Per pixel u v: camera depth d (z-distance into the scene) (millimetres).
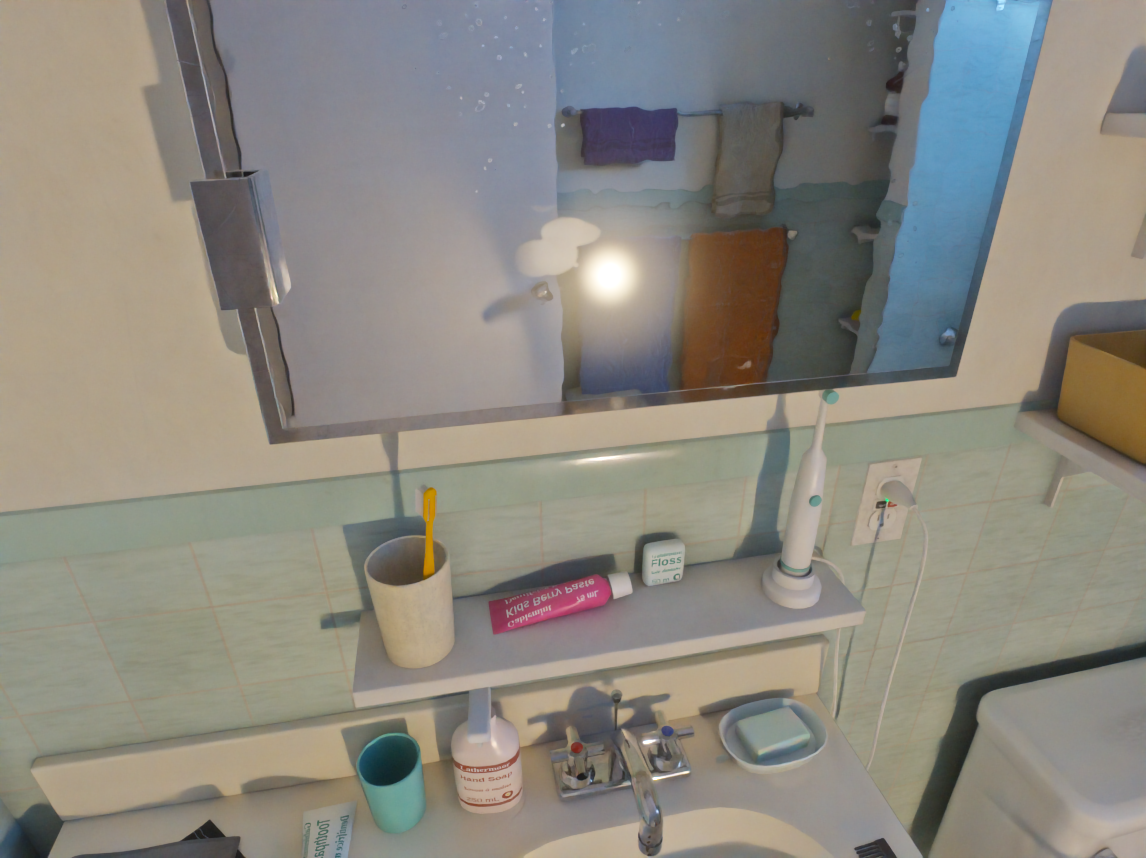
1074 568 866
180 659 653
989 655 916
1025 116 571
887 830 688
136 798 706
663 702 798
